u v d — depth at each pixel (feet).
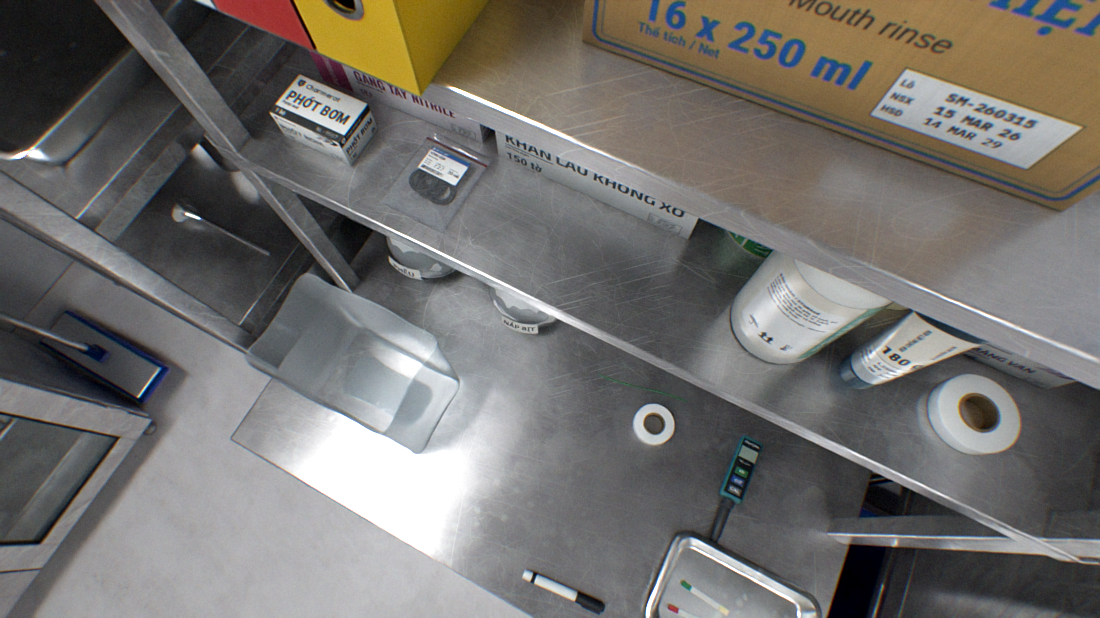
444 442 3.357
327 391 3.472
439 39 1.157
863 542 2.886
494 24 1.251
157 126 2.410
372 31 1.072
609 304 2.069
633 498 3.234
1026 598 2.205
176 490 6.120
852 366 1.874
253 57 2.565
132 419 5.665
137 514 6.041
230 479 6.152
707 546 3.065
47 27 2.604
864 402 1.934
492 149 2.307
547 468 3.297
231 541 5.936
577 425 3.380
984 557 2.505
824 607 3.031
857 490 3.232
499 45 1.230
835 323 1.573
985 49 0.879
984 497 1.824
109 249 2.328
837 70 1.019
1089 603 1.956
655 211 2.094
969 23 0.857
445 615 5.671
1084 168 0.973
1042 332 0.991
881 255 1.046
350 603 5.720
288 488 6.111
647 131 1.148
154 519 6.021
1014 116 0.949
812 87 1.072
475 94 1.186
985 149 1.024
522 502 3.235
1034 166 1.011
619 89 1.185
